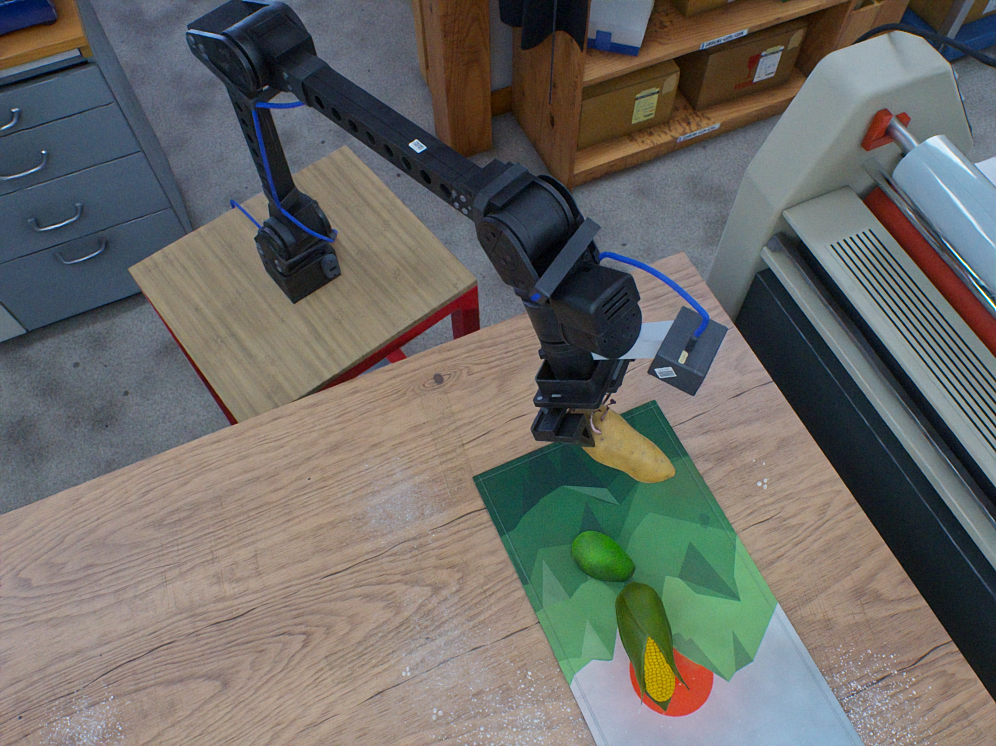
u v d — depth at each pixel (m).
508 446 1.208
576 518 1.151
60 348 2.314
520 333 1.301
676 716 1.026
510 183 0.731
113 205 2.034
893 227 1.291
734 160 2.643
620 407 1.238
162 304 1.388
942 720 1.025
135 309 2.376
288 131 2.712
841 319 1.241
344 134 2.704
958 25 2.562
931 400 1.110
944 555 1.207
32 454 2.157
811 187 1.246
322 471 1.190
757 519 1.152
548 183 0.744
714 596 1.098
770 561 1.124
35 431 2.190
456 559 1.127
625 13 2.178
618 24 2.157
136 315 2.366
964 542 1.176
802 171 1.212
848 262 1.214
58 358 2.298
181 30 2.955
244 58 0.872
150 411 2.217
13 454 2.158
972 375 1.123
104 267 2.184
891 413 1.192
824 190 1.272
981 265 1.061
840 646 1.068
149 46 2.915
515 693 1.043
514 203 0.721
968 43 2.632
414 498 1.169
